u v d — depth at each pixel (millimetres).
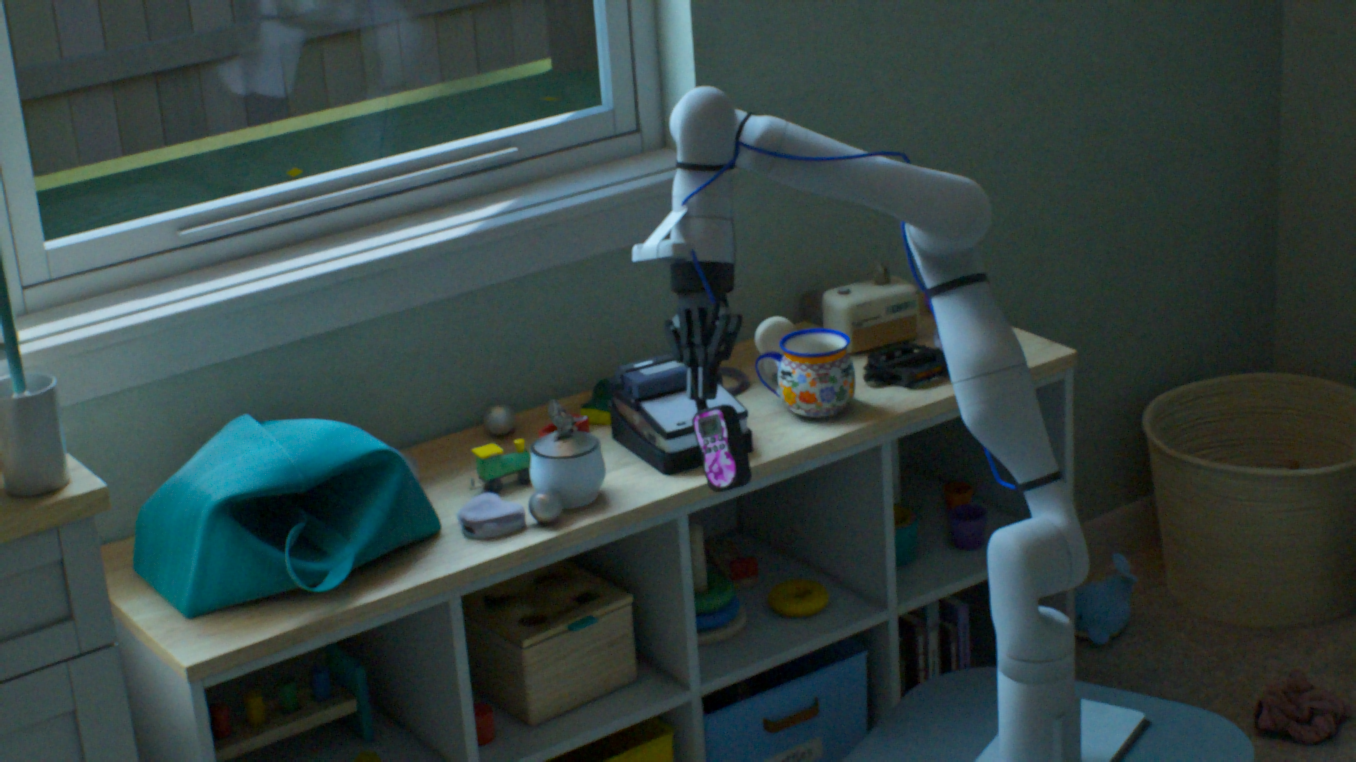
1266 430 4054
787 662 3484
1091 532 4027
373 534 2800
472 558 2846
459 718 2899
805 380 3132
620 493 2992
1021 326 3810
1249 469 3683
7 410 2370
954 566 3374
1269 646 3769
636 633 3178
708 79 3318
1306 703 3501
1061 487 2788
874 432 3152
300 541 2872
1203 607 3866
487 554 2854
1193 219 3979
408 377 3164
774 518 3449
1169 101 3868
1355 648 3745
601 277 3303
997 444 2793
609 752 3288
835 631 3219
